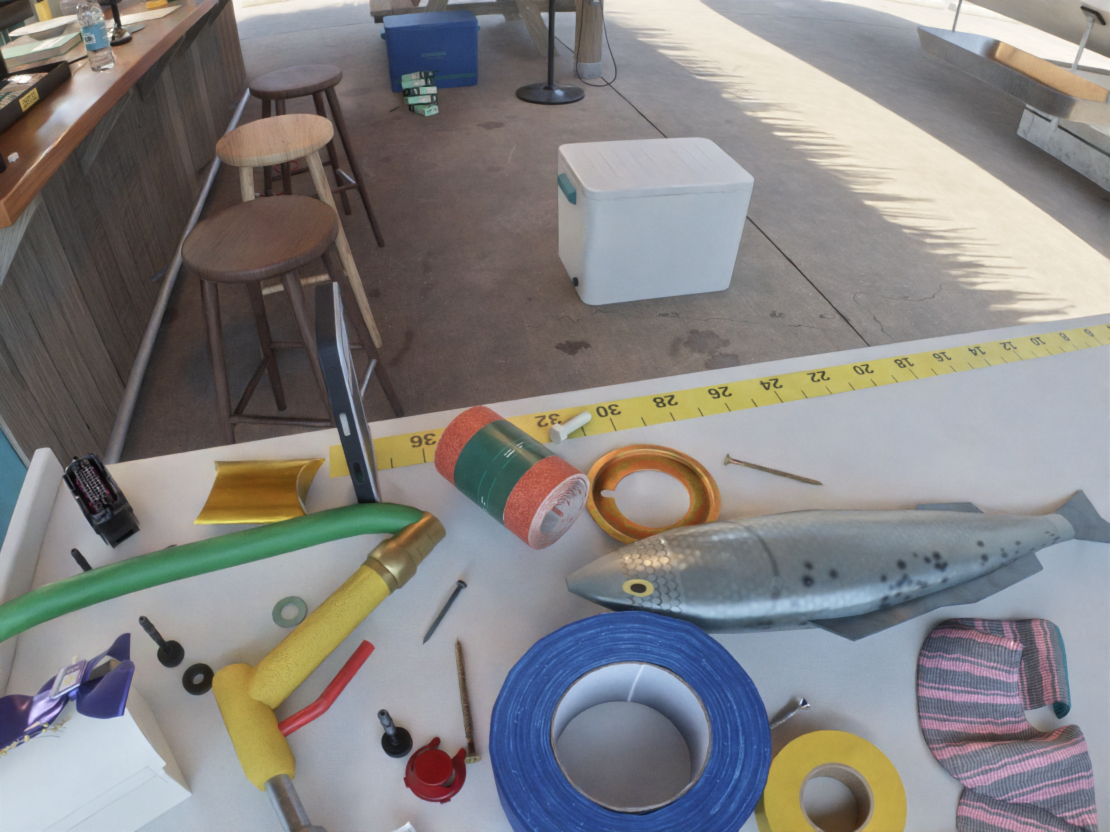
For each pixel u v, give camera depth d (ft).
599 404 1.859
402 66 12.641
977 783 1.073
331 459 1.683
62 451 4.493
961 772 1.090
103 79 4.421
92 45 4.433
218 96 10.469
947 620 1.354
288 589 1.401
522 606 1.398
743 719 1.061
